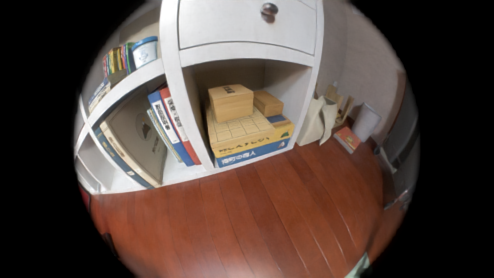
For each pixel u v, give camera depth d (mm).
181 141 302
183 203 312
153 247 147
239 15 100
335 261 110
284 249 209
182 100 187
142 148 253
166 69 129
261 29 133
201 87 425
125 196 253
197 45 129
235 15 99
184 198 327
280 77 383
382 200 192
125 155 166
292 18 113
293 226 264
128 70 144
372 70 287
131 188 274
